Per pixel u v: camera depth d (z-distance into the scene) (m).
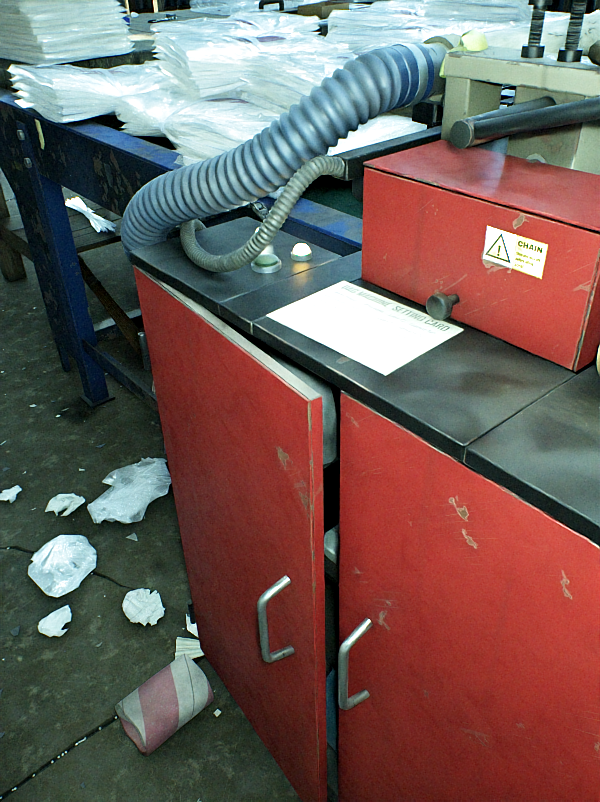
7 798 1.063
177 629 1.304
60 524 1.544
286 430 0.609
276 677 0.887
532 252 0.535
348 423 0.578
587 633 0.457
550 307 0.542
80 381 2.034
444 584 0.561
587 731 0.495
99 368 1.889
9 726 1.157
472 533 0.508
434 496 0.526
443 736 0.658
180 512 0.998
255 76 1.160
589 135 0.603
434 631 0.599
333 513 0.751
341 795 0.933
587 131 0.599
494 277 0.573
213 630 1.077
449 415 0.508
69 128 1.346
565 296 0.528
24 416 1.894
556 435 0.485
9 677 1.232
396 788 0.786
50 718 1.166
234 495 0.781
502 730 0.577
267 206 0.944
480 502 0.488
